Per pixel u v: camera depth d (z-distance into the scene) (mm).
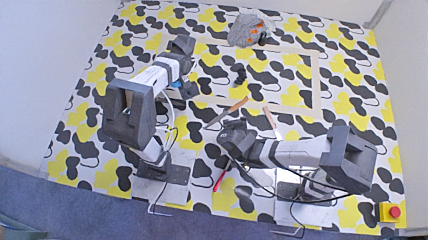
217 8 1200
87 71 1035
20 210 1523
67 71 929
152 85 488
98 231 1475
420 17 748
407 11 834
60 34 846
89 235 1463
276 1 1132
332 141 415
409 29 826
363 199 771
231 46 1080
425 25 721
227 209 771
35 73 758
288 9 1162
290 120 909
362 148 415
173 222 1501
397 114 882
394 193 775
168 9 1205
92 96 975
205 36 1111
